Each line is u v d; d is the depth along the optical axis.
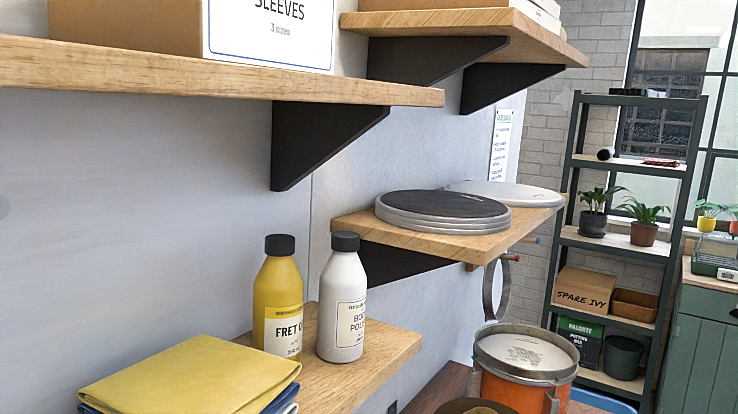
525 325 1.212
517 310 3.441
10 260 0.405
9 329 0.413
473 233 0.738
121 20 0.340
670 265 2.586
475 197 0.881
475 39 0.710
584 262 3.173
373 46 0.793
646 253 2.637
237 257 0.626
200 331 0.593
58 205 0.431
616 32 2.896
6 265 0.403
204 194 0.565
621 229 3.036
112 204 0.473
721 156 2.816
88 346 0.475
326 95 0.412
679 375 2.504
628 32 2.866
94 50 0.246
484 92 1.136
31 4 0.389
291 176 0.633
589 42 2.974
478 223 0.738
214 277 0.599
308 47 0.413
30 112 0.401
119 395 0.435
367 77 0.806
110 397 0.431
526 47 0.806
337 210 0.802
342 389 0.543
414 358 1.186
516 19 0.614
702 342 2.432
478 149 1.336
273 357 0.507
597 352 2.947
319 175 0.746
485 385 1.082
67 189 0.435
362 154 0.840
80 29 0.359
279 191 0.647
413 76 0.766
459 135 1.203
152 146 0.499
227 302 0.624
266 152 0.641
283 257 0.548
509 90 1.108
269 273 0.545
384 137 0.894
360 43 0.782
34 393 0.439
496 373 1.042
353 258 0.581
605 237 2.900
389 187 0.941
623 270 3.065
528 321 3.414
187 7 0.312
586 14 2.960
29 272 0.419
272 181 0.650
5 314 0.409
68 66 0.237
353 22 0.713
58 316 0.446
